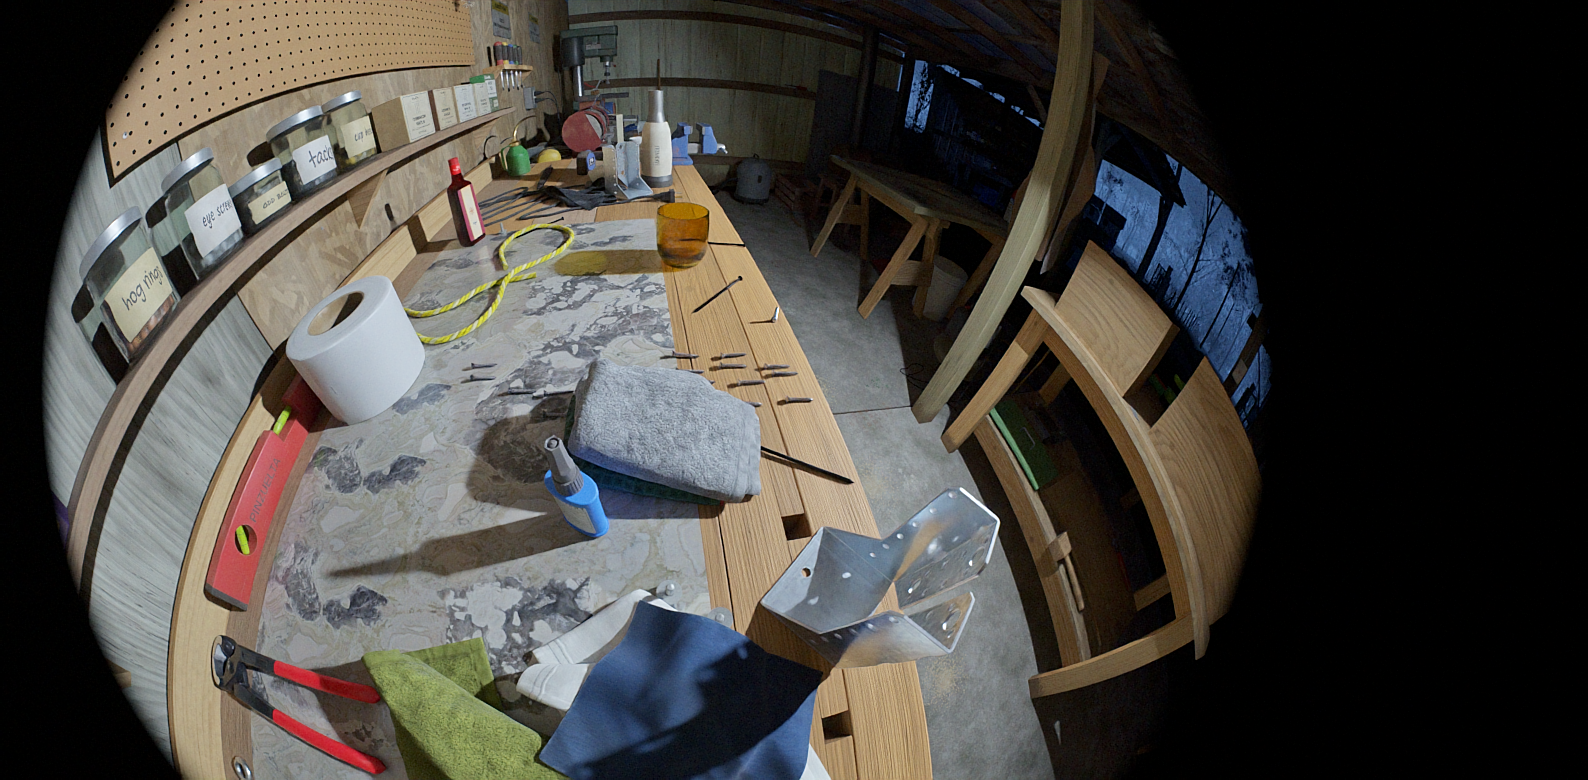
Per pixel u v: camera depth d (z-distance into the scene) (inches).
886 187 59.77
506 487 11.21
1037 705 17.47
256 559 7.60
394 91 19.14
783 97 106.61
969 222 53.46
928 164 159.11
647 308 17.89
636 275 20.17
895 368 64.17
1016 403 43.87
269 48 5.29
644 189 31.33
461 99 25.10
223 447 8.71
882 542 8.28
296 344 10.45
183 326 4.65
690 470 10.25
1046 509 30.22
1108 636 13.51
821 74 96.02
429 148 27.04
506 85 43.78
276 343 12.80
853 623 5.53
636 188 31.75
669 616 7.89
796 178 129.08
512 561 9.50
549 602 8.74
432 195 29.25
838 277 88.10
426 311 17.96
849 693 6.61
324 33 8.58
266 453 9.46
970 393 59.17
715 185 135.06
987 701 21.87
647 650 7.20
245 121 6.72
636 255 21.92
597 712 5.95
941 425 54.02
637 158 29.40
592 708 6.01
